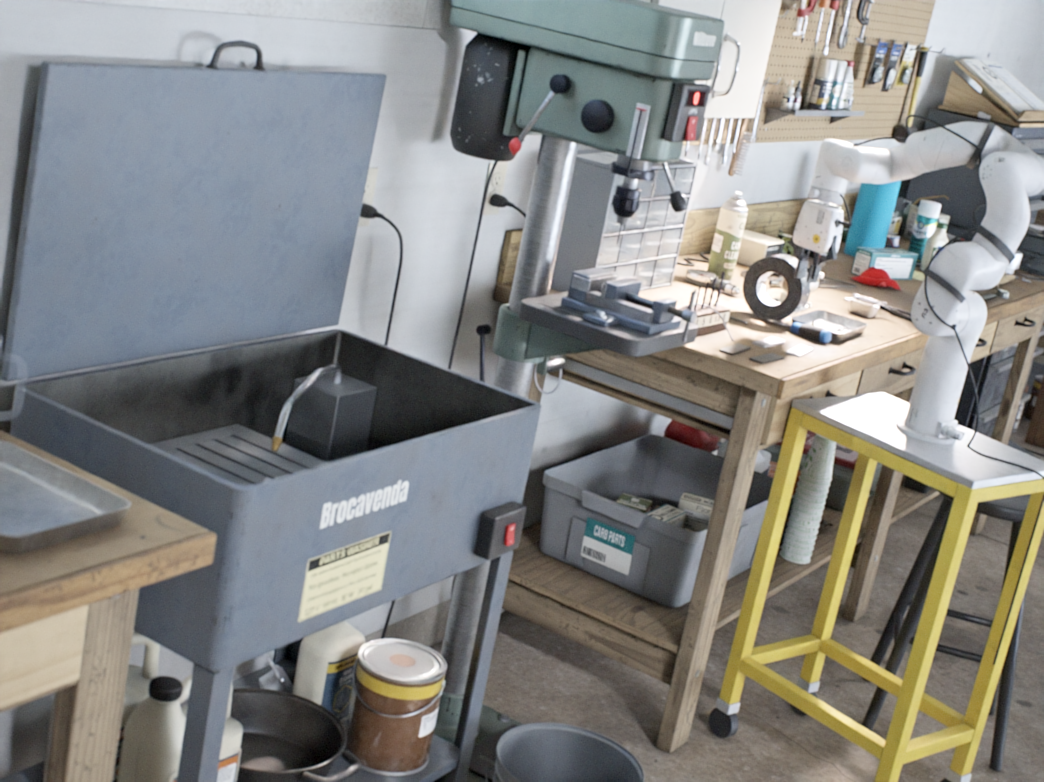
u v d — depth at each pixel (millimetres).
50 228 2367
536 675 3786
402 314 3300
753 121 4391
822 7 4474
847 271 4532
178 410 2717
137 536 2013
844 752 3709
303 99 2740
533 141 3518
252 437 2802
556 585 3685
